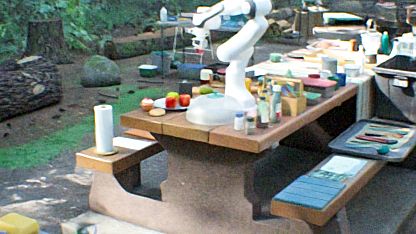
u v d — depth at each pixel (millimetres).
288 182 4969
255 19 3708
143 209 4184
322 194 3414
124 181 4215
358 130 4499
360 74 4860
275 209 3405
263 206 4544
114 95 7920
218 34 11613
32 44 9685
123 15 13445
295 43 11448
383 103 4779
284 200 3363
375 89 4808
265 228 3709
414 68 5186
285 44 11312
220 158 3761
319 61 5226
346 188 3535
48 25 9642
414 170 5168
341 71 4957
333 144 4212
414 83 4603
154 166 5580
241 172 3706
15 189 5055
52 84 7343
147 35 10455
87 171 5463
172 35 10772
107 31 12310
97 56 9008
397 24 12199
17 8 13820
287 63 5240
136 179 4236
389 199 4617
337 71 4776
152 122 3709
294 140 5732
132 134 4447
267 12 3744
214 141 3509
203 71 5010
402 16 14261
